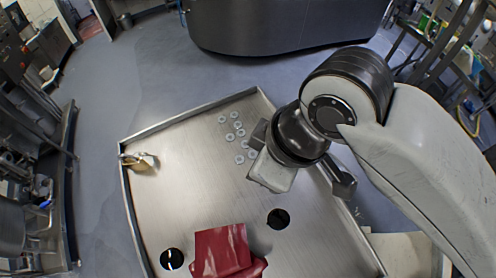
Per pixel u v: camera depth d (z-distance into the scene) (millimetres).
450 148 54
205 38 1594
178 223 291
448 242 53
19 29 531
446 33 578
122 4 2428
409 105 71
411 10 2925
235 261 227
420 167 55
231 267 223
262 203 316
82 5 3273
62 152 989
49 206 651
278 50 1636
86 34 2797
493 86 1634
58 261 593
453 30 403
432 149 54
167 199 314
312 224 293
